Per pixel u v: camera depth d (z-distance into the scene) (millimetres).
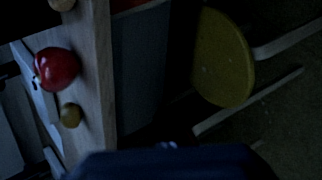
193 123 1909
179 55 1086
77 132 849
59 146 1151
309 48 1104
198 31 960
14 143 1367
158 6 1468
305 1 1045
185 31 1009
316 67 1110
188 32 999
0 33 548
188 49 1034
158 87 1830
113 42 1439
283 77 1110
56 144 1193
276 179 186
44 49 587
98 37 516
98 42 522
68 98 785
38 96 895
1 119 1253
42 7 575
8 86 1251
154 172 180
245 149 195
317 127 1205
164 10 1504
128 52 1530
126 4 550
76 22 546
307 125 1241
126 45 1496
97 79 572
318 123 1194
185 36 1019
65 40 630
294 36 892
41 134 1420
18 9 554
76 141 902
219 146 202
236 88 925
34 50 884
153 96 1853
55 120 930
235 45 861
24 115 1384
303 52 1130
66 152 1097
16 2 549
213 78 991
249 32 1297
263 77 1332
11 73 971
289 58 1190
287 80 1117
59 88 597
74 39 586
